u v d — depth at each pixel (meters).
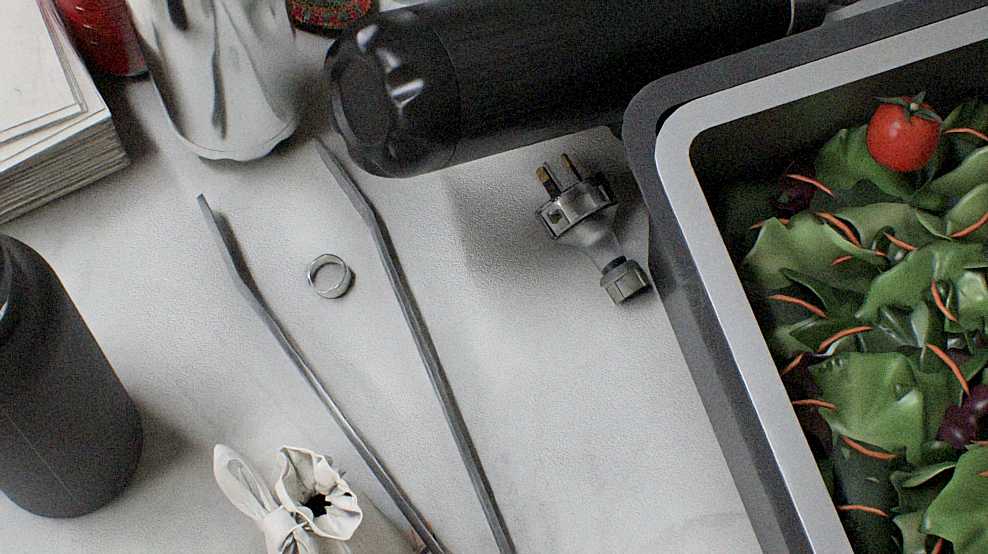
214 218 0.955
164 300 0.965
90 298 0.966
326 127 0.997
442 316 0.961
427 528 0.922
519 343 0.955
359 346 0.956
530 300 0.963
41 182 0.961
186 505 0.929
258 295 0.966
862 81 0.836
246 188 0.986
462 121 0.813
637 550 0.919
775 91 0.832
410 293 0.965
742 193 0.872
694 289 0.805
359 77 0.821
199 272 0.970
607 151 0.991
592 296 0.964
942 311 0.829
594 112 0.863
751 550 0.918
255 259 0.972
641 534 0.921
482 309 0.962
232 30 0.856
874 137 0.837
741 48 0.921
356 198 0.975
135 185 0.987
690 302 0.803
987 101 0.891
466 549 0.920
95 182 0.988
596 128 0.996
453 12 0.824
